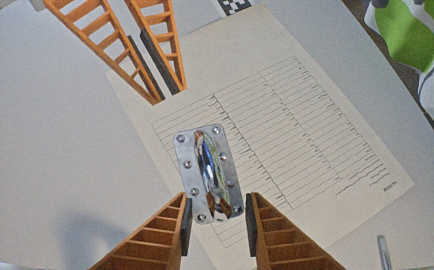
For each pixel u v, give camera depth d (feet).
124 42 0.511
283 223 0.434
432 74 1.470
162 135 1.547
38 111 1.616
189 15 1.838
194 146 0.383
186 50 1.736
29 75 1.709
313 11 1.840
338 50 1.726
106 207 1.418
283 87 1.636
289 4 1.863
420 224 1.349
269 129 1.548
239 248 1.339
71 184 1.462
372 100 1.602
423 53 1.561
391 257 1.299
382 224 1.359
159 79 1.668
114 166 1.493
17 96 1.657
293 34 1.771
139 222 1.391
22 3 1.946
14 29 1.855
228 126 1.558
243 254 1.329
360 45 1.740
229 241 1.352
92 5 0.510
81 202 1.428
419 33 1.481
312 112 1.578
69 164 1.500
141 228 0.409
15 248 1.343
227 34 1.774
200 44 1.750
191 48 1.741
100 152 1.521
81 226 1.385
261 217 0.462
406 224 1.353
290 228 0.418
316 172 1.461
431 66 1.506
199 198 0.498
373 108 1.584
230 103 1.605
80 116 1.598
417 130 1.532
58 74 1.703
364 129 1.538
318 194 1.421
